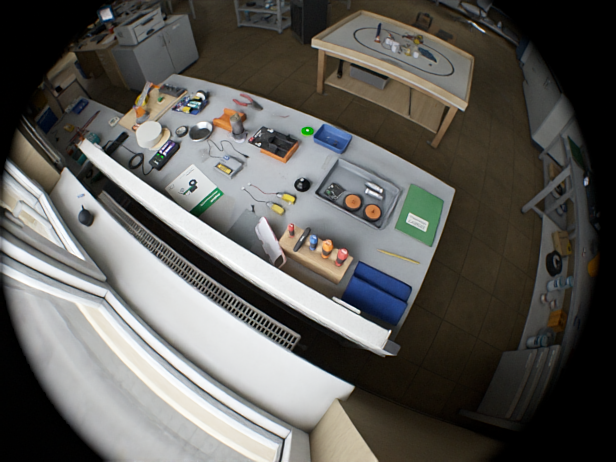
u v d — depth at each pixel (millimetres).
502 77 2639
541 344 1057
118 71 2097
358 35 1810
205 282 883
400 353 1443
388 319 785
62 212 805
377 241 901
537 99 1942
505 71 2746
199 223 771
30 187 656
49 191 838
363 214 923
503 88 2509
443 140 2042
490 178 1908
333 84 2056
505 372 1068
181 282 711
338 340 1348
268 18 2804
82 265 558
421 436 462
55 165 929
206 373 619
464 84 1608
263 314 845
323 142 1015
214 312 682
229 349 646
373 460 221
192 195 970
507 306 1505
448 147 2014
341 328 664
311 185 981
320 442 436
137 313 673
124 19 2058
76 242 685
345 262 761
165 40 1895
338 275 752
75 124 1269
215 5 3380
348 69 2152
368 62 1627
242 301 860
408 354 1437
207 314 679
